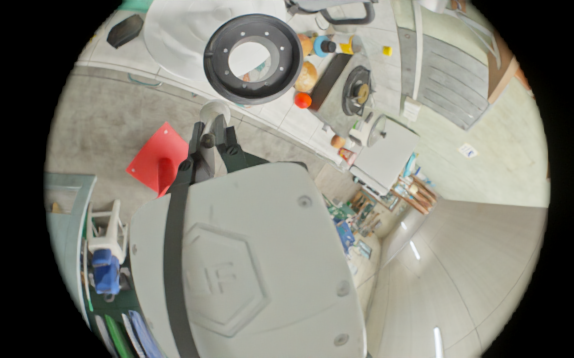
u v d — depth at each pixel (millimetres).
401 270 2420
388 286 2349
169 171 757
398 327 1026
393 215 6270
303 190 57
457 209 1732
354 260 3632
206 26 120
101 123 306
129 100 417
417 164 1397
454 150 597
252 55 214
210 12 102
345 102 499
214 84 104
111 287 224
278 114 450
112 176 521
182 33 103
